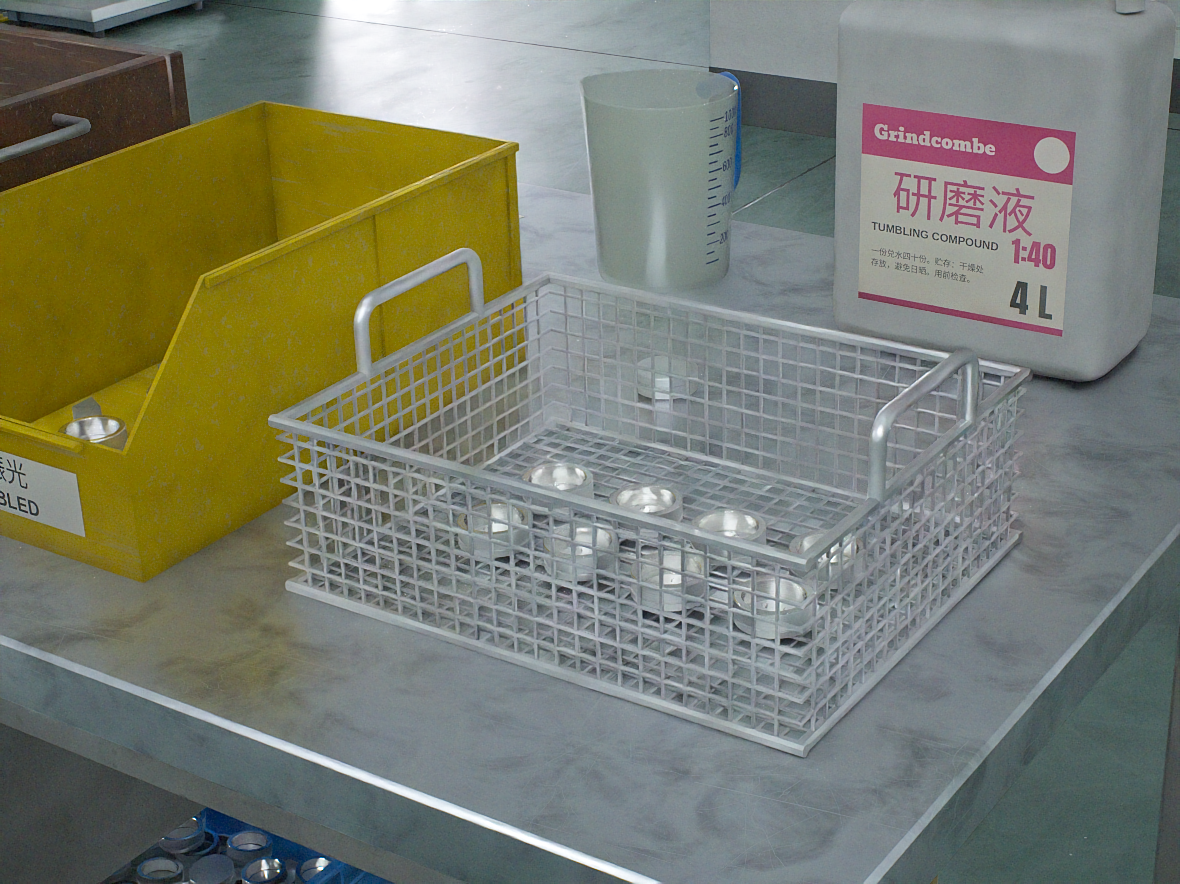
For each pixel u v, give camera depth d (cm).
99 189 129.1
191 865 181.8
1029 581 106.6
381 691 98.8
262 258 111.6
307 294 115.8
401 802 91.6
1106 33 120.2
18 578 110.5
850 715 95.6
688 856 86.1
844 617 93.5
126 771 108.8
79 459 108.7
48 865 139.8
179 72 141.5
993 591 105.8
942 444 98.7
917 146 128.7
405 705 97.6
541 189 169.5
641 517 92.6
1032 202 125.7
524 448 123.5
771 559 89.2
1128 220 126.2
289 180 141.3
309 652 102.4
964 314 131.2
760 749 93.2
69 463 109.4
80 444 108.0
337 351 119.1
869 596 105.0
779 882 84.3
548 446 123.7
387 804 92.2
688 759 92.7
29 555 112.9
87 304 130.3
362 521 111.8
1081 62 120.8
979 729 94.1
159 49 141.9
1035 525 112.3
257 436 114.8
